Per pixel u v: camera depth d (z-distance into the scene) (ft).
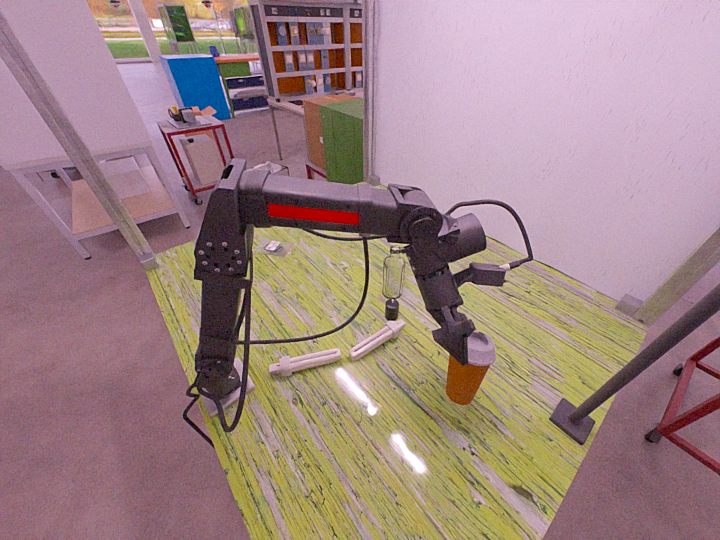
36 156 5.970
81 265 7.309
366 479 1.543
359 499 1.478
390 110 3.641
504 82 2.520
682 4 1.658
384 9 3.093
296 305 2.490
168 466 4.021
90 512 3.638
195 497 3.762
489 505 1.464
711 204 1.895
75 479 3.899
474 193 3.221
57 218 6.707
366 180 4.429
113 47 60.432
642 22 1.787
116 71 6.053
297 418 1.778
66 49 5.502
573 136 2.298
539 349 2.171
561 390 1.928
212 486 3.852
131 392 4.819
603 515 3.656
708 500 3.781
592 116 2.157
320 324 2.335
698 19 1.641
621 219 2.305
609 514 3.664
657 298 2.219
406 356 2.116
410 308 2.474
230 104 18.212
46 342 5.553
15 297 6.447
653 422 4.520
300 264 2.913
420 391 1.915
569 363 2.083
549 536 3.502
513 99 2.512
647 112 1.950
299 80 11.769
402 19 3.006
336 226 1.164
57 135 2.072
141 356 5.338
